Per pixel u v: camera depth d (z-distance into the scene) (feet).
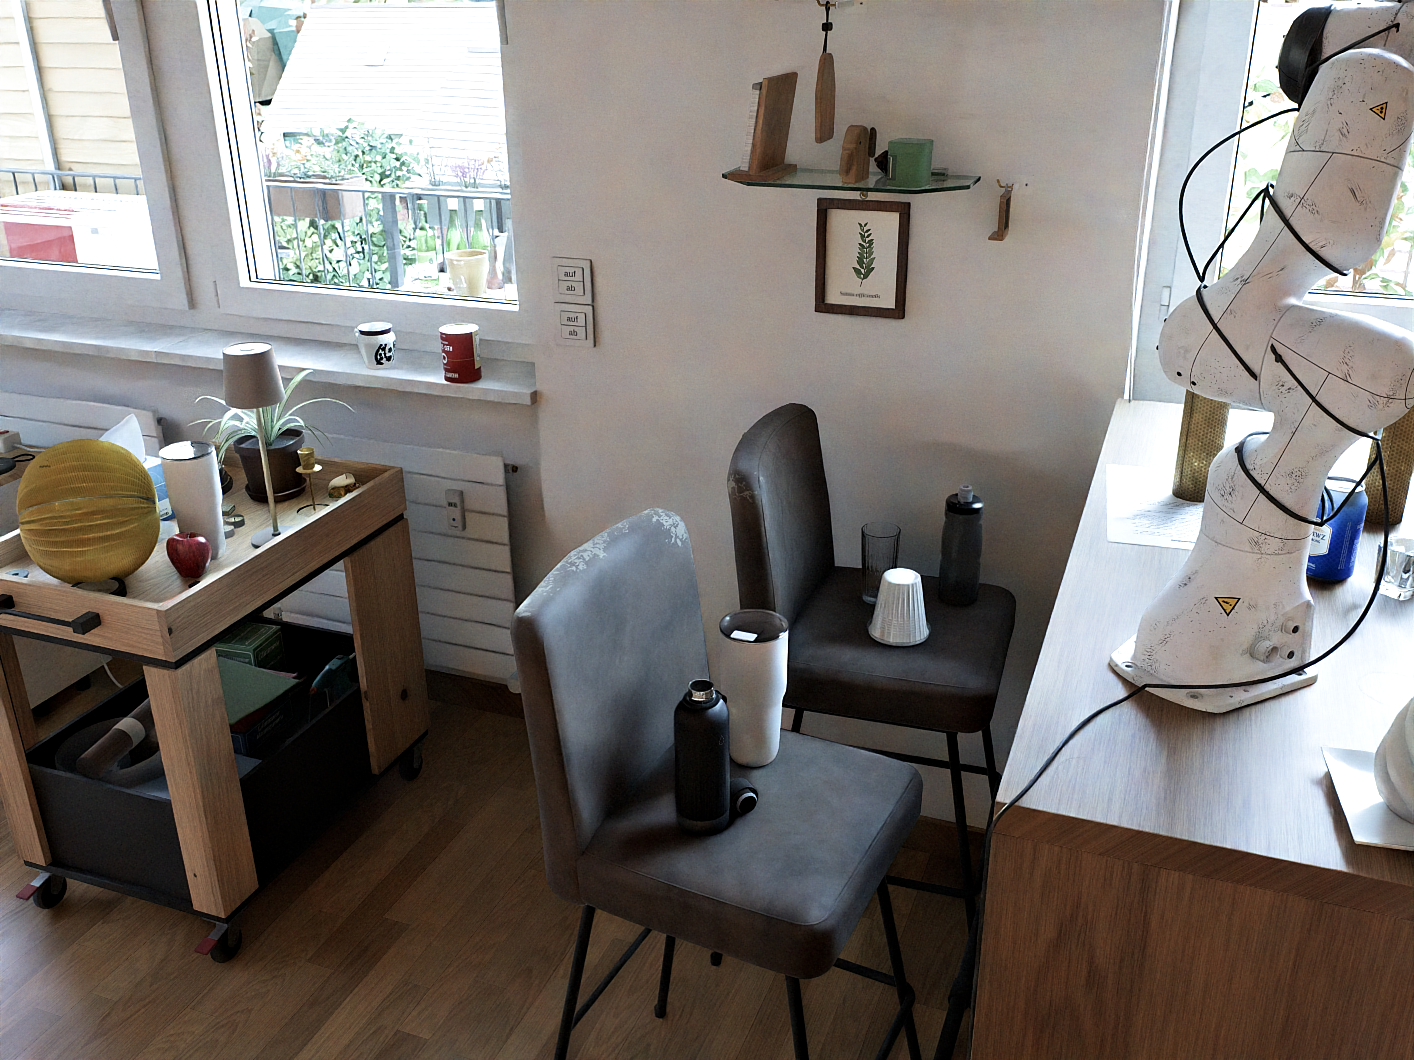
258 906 8.758
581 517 9.242
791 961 5.279
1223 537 4.448
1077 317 7.463
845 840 5.681
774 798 5.969
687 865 5.538
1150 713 4.336
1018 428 7.837
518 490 10.080
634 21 7.751
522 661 5.402
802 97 7.559
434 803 9.813
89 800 8.185
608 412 8.835
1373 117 3.994
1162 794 3.916
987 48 7.096
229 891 8.035
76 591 7.413
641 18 7.728
